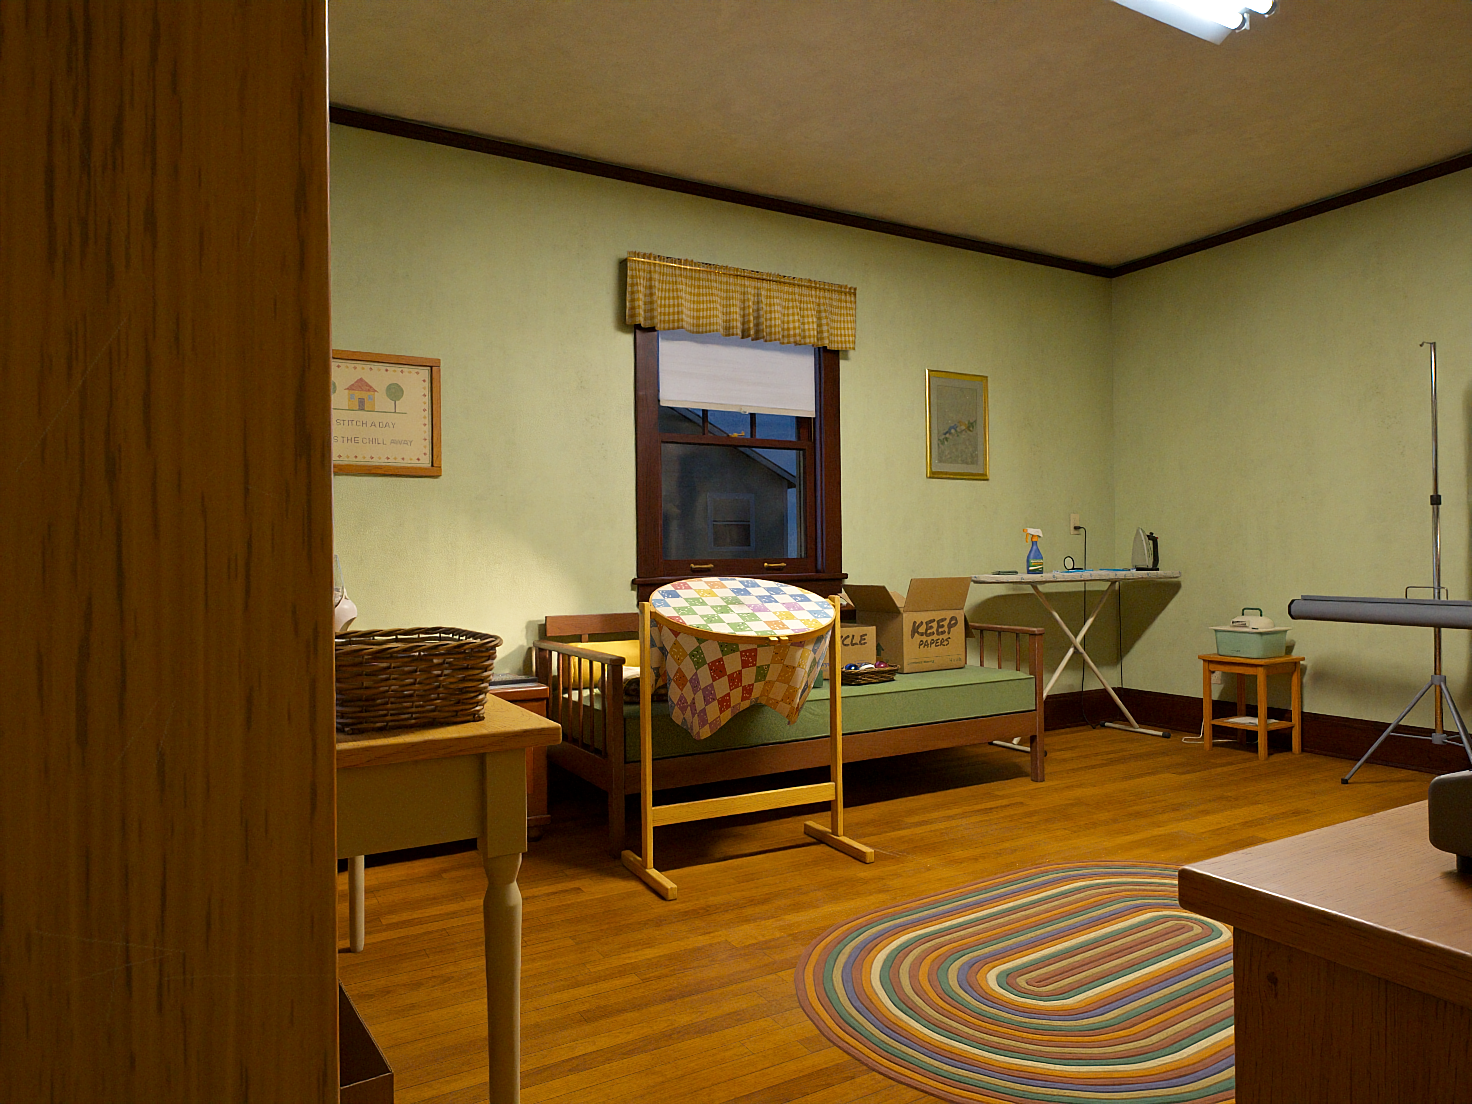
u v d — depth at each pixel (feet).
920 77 10.681
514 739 3.880
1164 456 16.949
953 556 15.865
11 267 0.514
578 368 12.619
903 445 15.356
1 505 0.511
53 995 0.520
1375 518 13.935
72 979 0.525
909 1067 5.802
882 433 15.145
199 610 0.557
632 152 12.559
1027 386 16.763
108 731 0.534
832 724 10.267
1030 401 16.797
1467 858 1.918
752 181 13.579
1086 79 10.773
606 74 10.528
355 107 11.219
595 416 12.731
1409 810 2.387
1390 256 13.730
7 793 0.511
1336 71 10.664
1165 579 16.954
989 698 12.602
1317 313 14.627
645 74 10.538
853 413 14.864
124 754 0.538
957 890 8.847
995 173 13.403
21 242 0.517
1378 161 13.154
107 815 0.533
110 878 0.534
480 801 3.956
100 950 0.531
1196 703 16.387
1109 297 17.859
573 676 11.692
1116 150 12.686
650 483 13.044
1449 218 13.083
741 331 13.695
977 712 12.494
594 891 8.989
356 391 11.216
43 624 0.520
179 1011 0.550
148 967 0.542
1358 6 9.392
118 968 0.535
